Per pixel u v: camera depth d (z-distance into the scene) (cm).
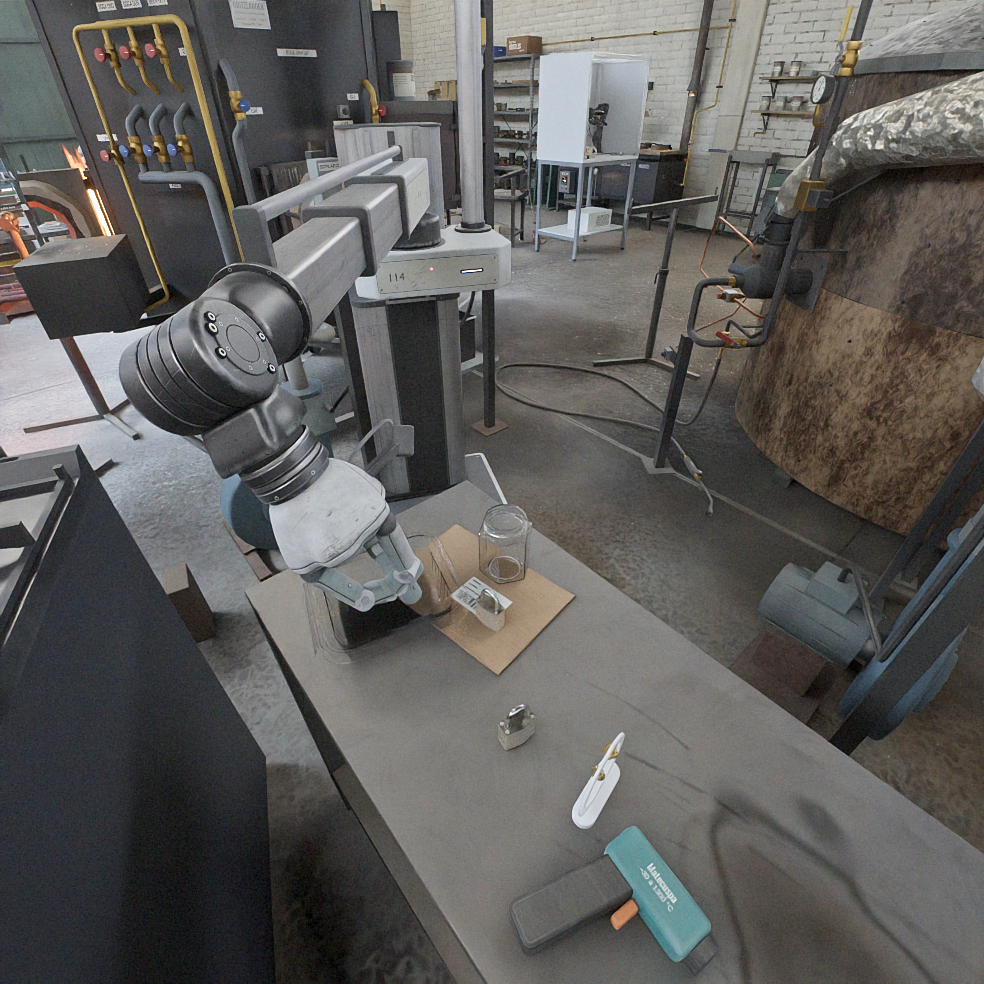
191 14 146.2
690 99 589.1
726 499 208.2
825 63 498.2
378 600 42.0
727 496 209.5
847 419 173.2
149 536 192.9
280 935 98.7
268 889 101.9
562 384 292.9
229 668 147.3
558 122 464.1
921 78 130.0
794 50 512.2
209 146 168.1
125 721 64.0
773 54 527.5
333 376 304.1
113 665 64.5
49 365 324.5
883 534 190.3
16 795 42.7
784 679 135.5
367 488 38.3
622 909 42.3
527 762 54.6
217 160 165.9
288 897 103.8
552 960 41.5
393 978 93.7
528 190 569.3
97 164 180.8
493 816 50.4
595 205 725.5
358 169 67.3
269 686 142.7
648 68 461.2
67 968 43.0
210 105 160.4
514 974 40.9
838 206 163.0
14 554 55.5
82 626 59.6
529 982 40.4
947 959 40.7
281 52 165.2
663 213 693.5
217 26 151.1
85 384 252.8
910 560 179.2
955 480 132.3
